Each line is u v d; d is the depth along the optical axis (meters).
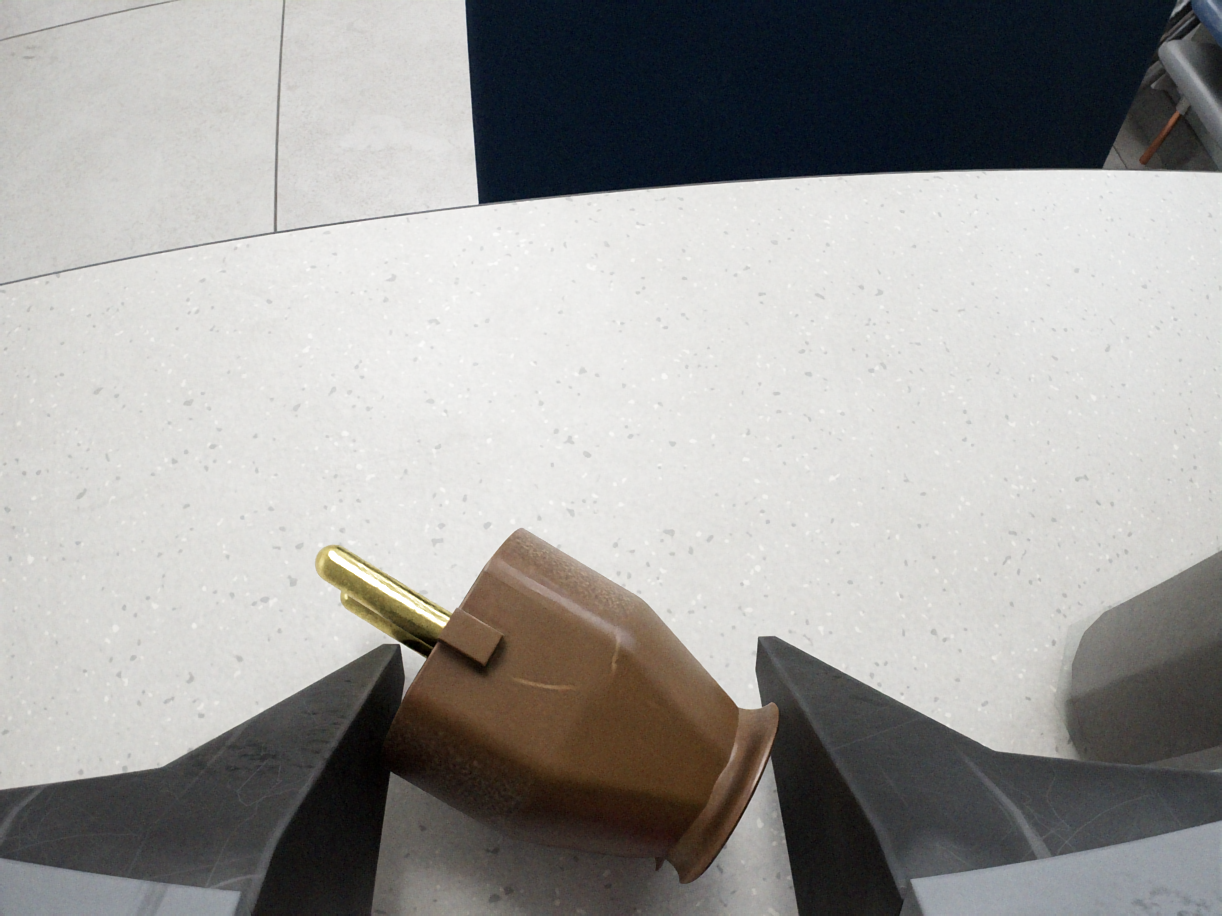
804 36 0.392
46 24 1.205
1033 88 0.443
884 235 0.175
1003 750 0.132
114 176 1.073
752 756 0.099
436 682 0.095
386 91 1.176
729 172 0.449
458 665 0.097
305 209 1.073
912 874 0.064
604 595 0.106
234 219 1.057
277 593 0.131
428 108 1.167
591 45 0.372
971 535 0.148
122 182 1.069
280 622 0.129
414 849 0.117
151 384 0.144
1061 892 0.058
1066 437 0.158
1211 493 0.157
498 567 0.101
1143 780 0.072
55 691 0.120
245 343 0.149
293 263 0.157
